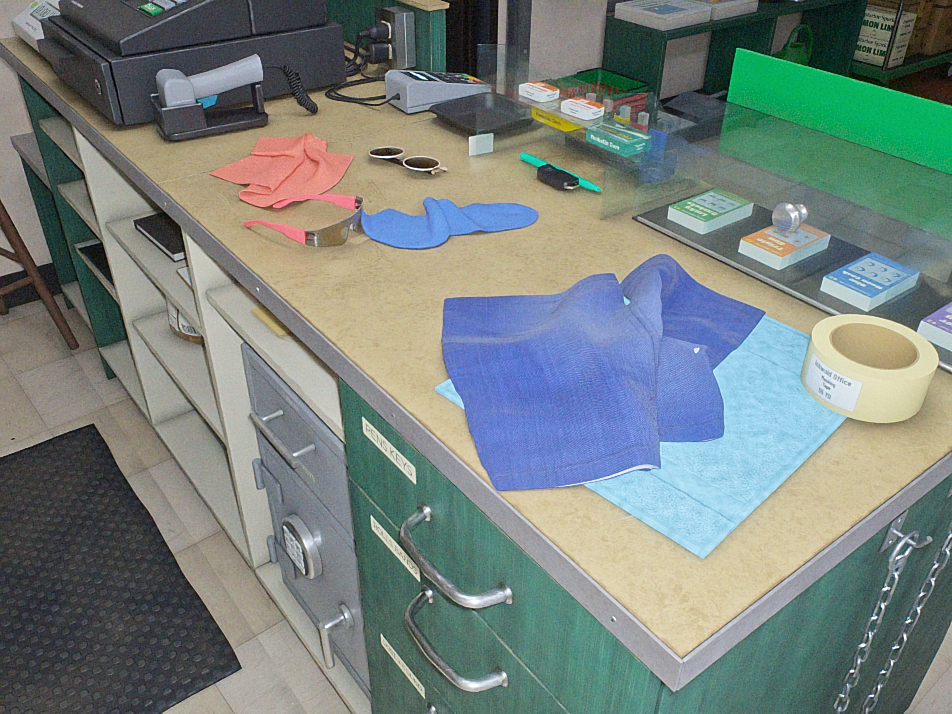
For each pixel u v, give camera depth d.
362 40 1.806
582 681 0.705
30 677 1.586
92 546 1.853
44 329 2.577
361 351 0.873
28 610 1.711
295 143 1.327
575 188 1.223
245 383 1.454
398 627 1.036
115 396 2.308
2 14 2.307
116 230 1.714
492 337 0.887
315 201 1.174
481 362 0.835
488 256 1.048
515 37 3.403
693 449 0.746
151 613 1.709
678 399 0.790
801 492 0.710
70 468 2.058
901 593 0.996
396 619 1.032
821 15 4.421
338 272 1.010
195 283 1.310
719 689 0.731
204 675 1.594
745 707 0.809
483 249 1.063
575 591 0.656
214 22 1.407
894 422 0.788
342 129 1.410
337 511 1.233
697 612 0.607
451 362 0.840
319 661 1.507
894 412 0.773
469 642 0.872
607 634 0.647
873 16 4.346
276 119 1.446
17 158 2.495
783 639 0.781
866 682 1.115
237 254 1.044
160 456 2.109
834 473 0.730
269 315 1.256
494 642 0.821
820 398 0.800
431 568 0.777
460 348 0.857
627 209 1.166
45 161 2.004
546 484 0.709
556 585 0.685
